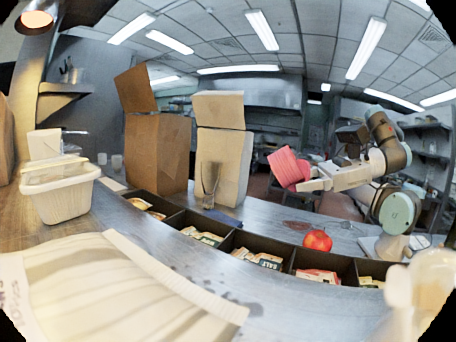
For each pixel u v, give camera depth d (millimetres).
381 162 226
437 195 696
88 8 400
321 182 257
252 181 4049
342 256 237
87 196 165
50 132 216
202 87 5258
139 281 67
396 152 210
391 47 1048
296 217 544
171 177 628
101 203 206
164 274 93
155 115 521
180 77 5315
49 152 224
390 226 198
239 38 2487
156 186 567
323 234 322
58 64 527
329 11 1118
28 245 71
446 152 567
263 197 3093
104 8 467
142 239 155
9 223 70
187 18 1875
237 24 2012
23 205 118
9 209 89
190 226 391
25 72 211
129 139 632
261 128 5481
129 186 660
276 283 115
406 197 174
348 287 94
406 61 1049
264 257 292
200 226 392
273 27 1928
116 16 1459
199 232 374
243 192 650
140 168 600
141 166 594
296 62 3069
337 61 2373
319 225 486
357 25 1101
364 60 1779
